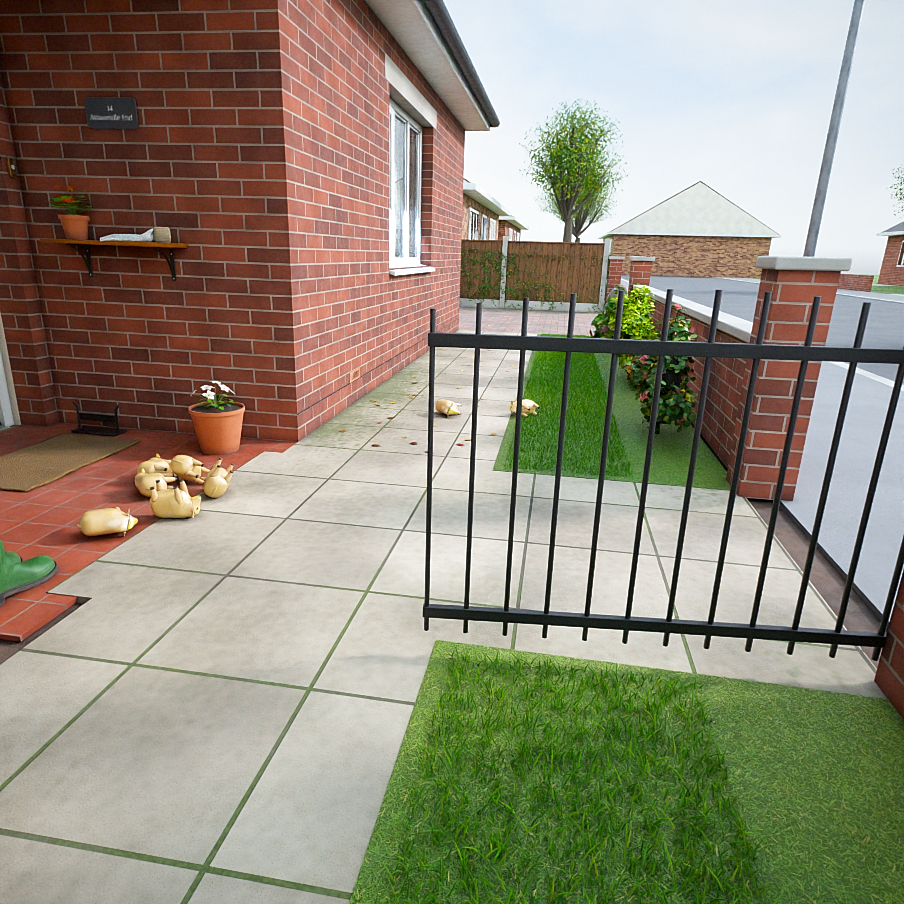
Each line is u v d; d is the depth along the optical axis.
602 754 1.298
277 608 1.787
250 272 3.111
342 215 3.724
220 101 2.903
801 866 1.076
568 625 1.567
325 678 1.503
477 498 2.634
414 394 4.509
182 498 2.310
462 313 10.743
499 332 8.279
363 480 2.800
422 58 4.931
